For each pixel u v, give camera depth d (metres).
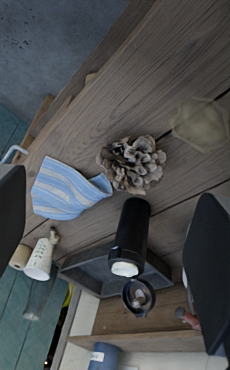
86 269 0.959
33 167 0.596
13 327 1.227
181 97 0.340
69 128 0.469
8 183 0.063
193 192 0.495
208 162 0.420
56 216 0.724
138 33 0.287
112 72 0.345
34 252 0.857
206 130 0.369
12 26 0.937
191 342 0.630
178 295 0.809
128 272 0.566
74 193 0.594
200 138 0.386
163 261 0.745
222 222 0.053
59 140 0.503
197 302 0.061
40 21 0.893
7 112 1.315
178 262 0.734
